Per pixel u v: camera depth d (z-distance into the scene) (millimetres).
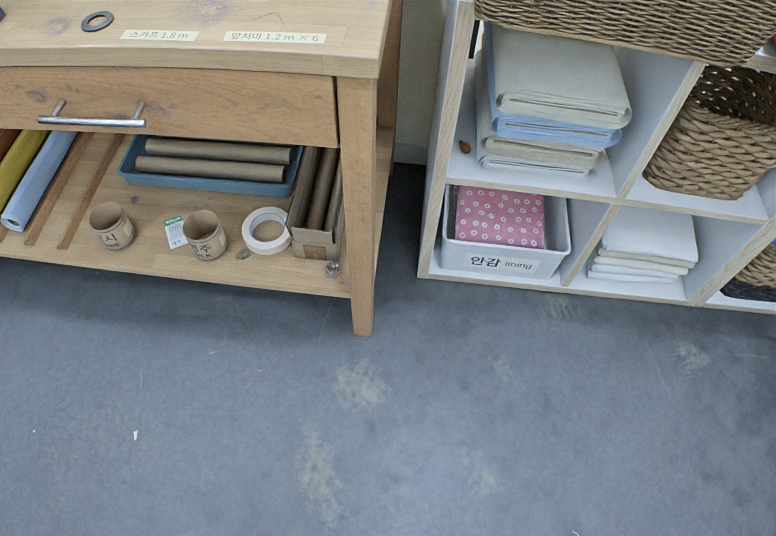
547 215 1376
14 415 1096
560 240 1242
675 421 1143
